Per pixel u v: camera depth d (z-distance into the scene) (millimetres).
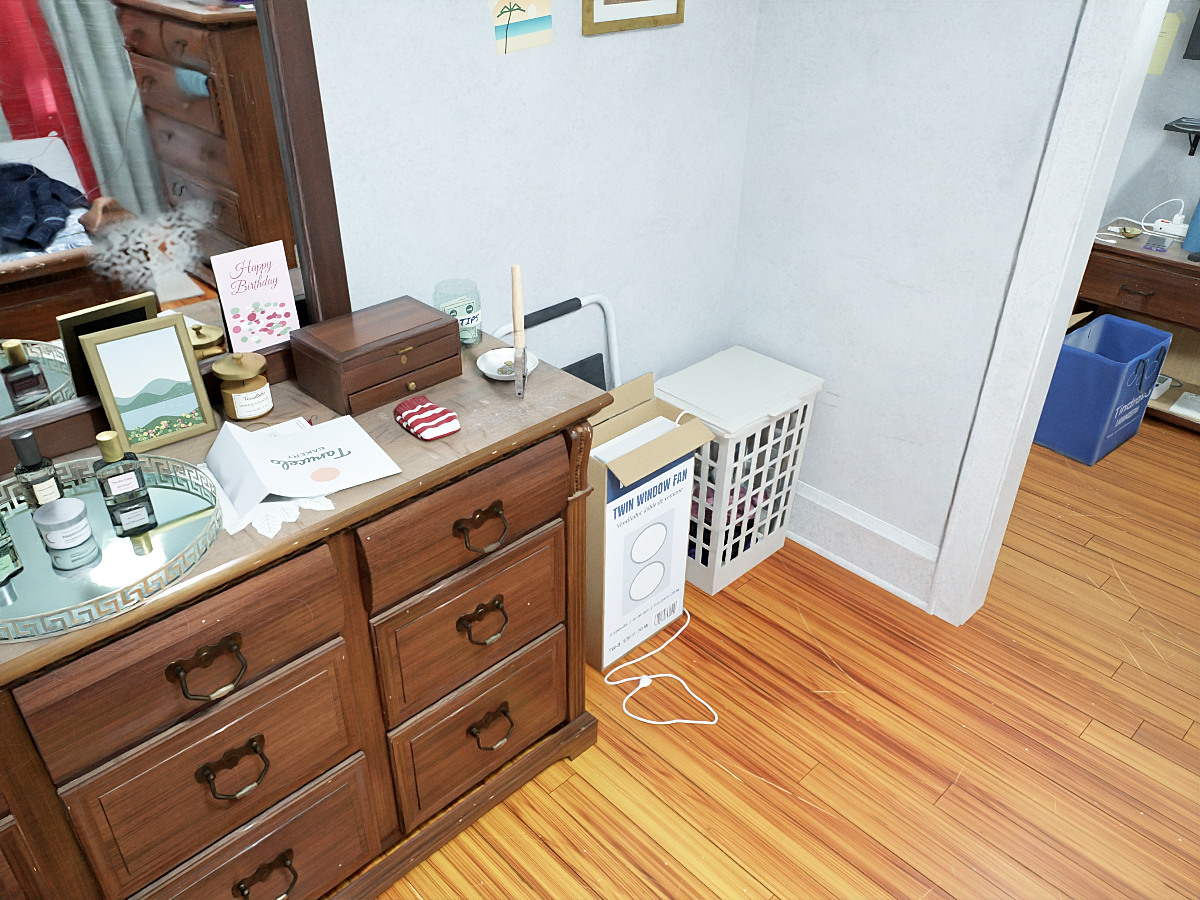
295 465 1450
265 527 1325
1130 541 2875
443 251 1918
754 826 1994
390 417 1602
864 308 2400
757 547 2705
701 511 2513
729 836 1972
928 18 2024
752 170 2496
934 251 2206
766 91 2377
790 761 2141
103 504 1358
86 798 1289
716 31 2235
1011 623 2550
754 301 2653
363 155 1709
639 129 2180
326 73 1601
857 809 2034
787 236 2491
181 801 1403
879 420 2492
